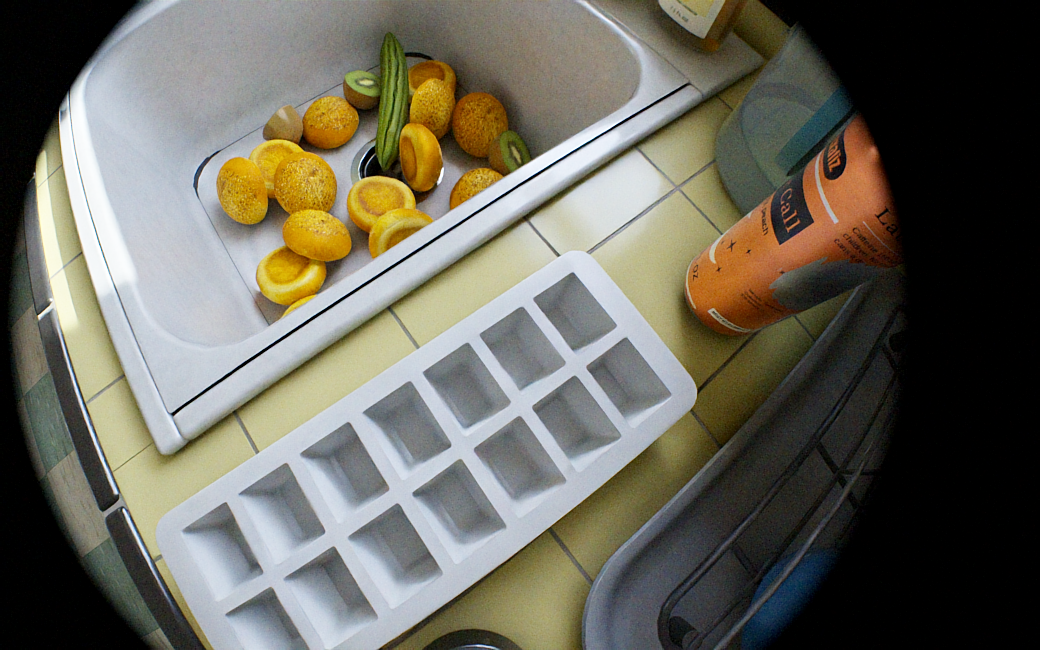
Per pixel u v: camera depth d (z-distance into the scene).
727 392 0.226
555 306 0.239
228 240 0.441
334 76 0.501
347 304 0.226
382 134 0.451
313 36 0.444
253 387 0.212
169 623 0.178
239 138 0.482
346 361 0.228
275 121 0.437
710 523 0.201
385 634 0.160
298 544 0.189
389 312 0.238
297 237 0.384
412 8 0.476
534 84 0.415
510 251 0.251
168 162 0.424
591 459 0.189
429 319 0.237
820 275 0.148
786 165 0.174
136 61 0.338
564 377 0.196
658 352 0.200
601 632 0.172
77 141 0.264
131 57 0.331
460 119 0.448
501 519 0.181
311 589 0.178
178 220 0.369
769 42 0.307
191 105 0.416
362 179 0.477
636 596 0.190
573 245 0.254
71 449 1.043
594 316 0.218
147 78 0.360
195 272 0.333
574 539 0.202
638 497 0.208
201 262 0.361
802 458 0.187
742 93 0.303
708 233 0.259
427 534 0.173
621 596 0.189
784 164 0.175
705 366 0.231
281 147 0.444
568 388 0.211
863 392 0.223
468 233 0.241
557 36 0.352
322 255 0.392
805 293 0.161
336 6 0.431
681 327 0.238
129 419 0.215
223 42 0.385
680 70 0.291
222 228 0.446
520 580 0.195
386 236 0.382
